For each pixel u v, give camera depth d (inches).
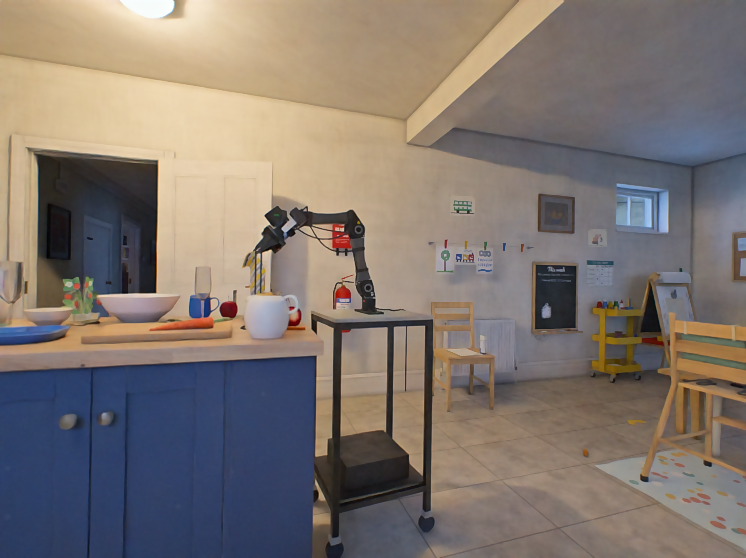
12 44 96.68
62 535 33.66
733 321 171.97
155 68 106.88
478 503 69.48
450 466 83.17
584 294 166.64
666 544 59.28
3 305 52.27
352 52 97.99
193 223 110.48
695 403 99.61
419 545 58.25
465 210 147.12
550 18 71.88
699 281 185.45
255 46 96.04
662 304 159.47
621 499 71.43
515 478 78.50
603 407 124.05
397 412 116.57
